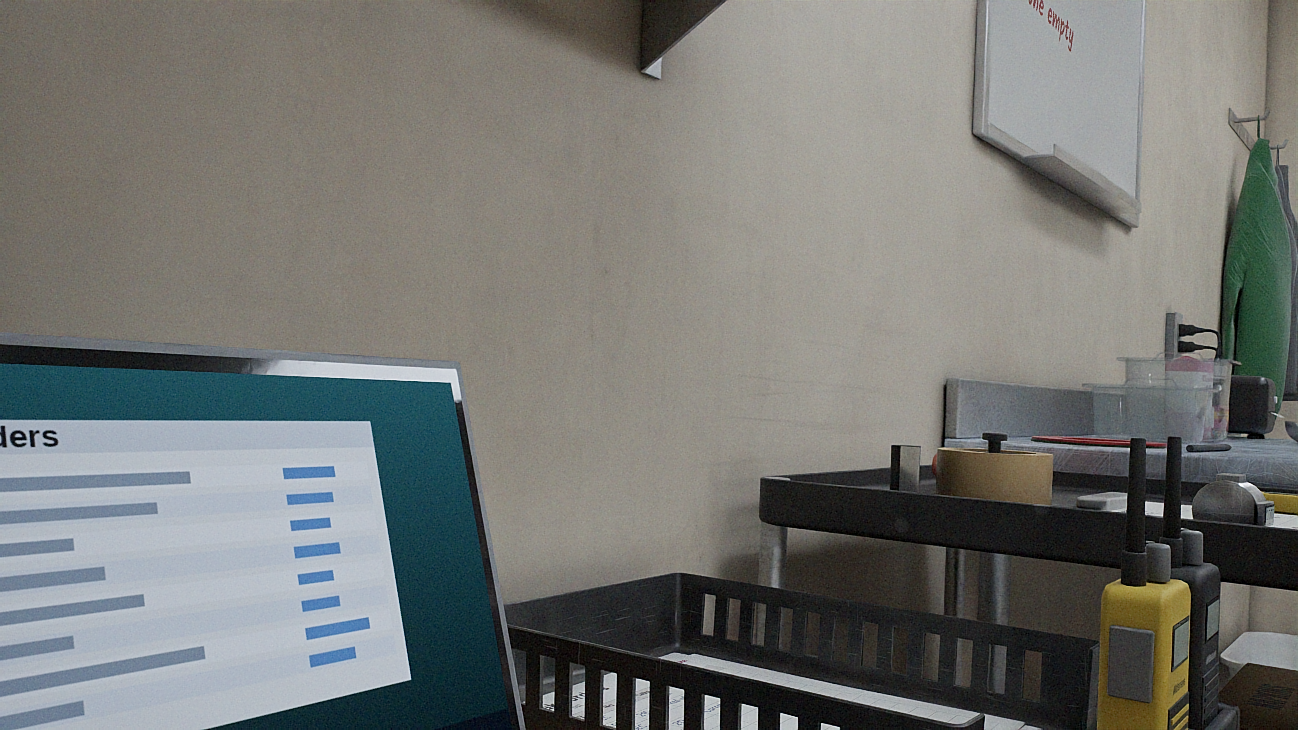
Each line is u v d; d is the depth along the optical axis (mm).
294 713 483
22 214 527
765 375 1088
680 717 712
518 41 797
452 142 748
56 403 440
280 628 489
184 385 487
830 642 835
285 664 486
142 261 575
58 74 539
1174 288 2590
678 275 965
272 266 638
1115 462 1324
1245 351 3026
